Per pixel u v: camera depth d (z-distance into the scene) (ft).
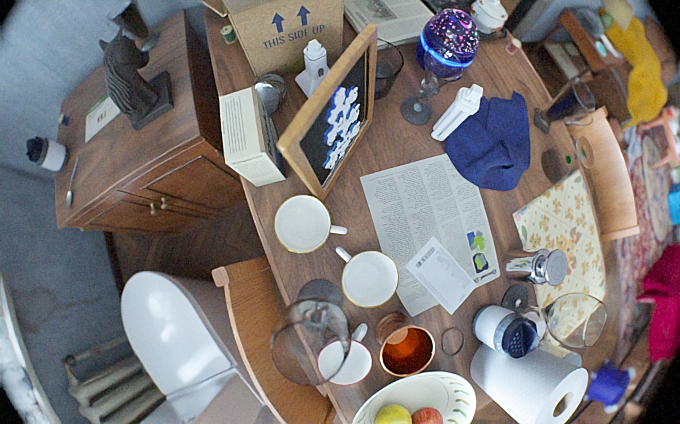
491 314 1.263
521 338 0.955
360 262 1.440
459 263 1.462
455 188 1.522
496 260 1.459
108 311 3.146
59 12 0.798
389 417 1.125
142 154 1.474
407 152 1.556
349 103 1.050
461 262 1.463
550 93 4.298
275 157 1.296
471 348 1.387
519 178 1.473
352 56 0.790
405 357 1.207
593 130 1.495
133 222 2.327
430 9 1.731
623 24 1.722
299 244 1.431
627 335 3.352
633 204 1.219
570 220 1.467
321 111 0.899
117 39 0.967
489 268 1.454
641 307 3.431
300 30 1.254
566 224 1.468
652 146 4.167
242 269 1.300
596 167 1.608
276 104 1.467
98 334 2.667
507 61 1.664
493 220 1.495
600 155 1.519
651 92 2.517
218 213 3.497
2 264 1.177
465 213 1.501
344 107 1.028
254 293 1.380
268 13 1.051
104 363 2.472
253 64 1.400
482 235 1.482
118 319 3.309
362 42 0.797
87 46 1.370
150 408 2.682
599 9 2.462
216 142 1.867
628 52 2.261
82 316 2.490
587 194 1.448
